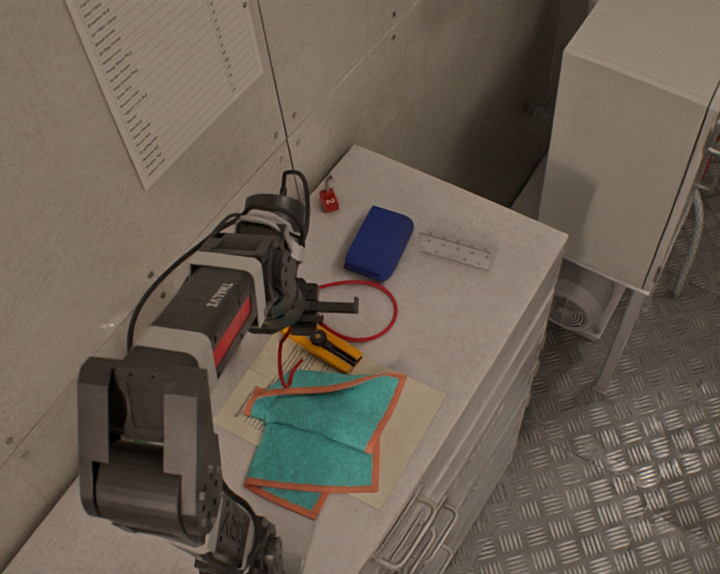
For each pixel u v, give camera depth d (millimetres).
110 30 684
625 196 1360
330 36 1023
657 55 1175
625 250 1470
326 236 1104
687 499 1739
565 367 1969
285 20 919
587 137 1307
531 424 1892
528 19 1703
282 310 789
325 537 867
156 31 737
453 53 1413
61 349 826
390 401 951
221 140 920
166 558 866
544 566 1693
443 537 1117
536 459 1840
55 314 794
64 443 901
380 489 892
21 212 691
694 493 1745
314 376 959
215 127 898
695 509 1722
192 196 920
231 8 819
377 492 890
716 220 2182
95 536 886
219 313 579
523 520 1759
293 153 1080
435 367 976
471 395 950
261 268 664
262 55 913
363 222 1076
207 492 510
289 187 1113
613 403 1900
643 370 1941
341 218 1120
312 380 954
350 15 1042
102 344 888
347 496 892
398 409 947
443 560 1545
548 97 2139
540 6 1739
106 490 496
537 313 1127
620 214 1403
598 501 1764
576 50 1192
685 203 1323
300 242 766
